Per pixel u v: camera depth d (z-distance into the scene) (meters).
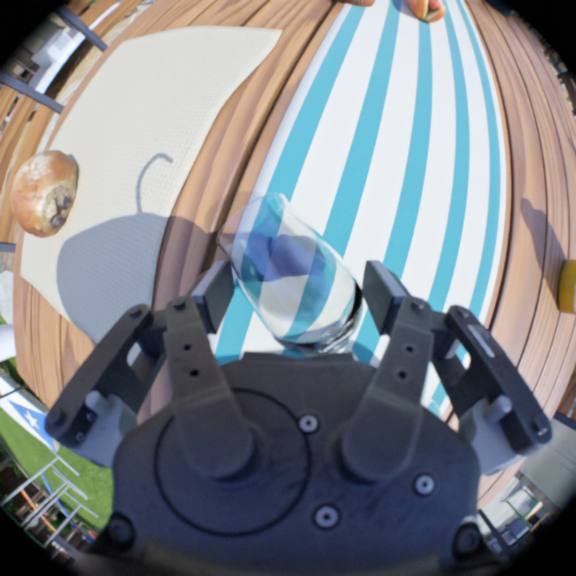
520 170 0.135
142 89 0.143
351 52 0.134
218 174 0.150
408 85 0.135
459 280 0.147
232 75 0.139
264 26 0.135
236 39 0.135
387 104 0.139
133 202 0.151
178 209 0.153
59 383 0.173
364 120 0.141
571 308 0.118
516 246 0.143
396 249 0.148
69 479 1.148
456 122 0.136
